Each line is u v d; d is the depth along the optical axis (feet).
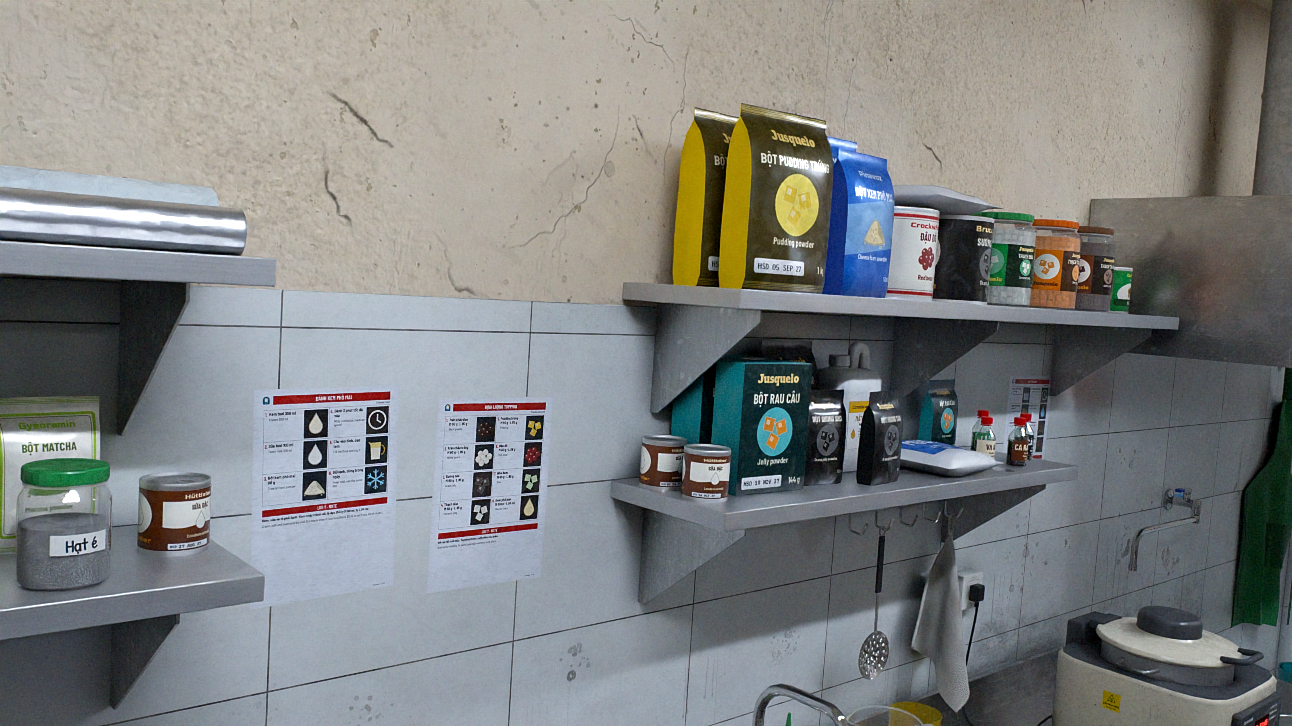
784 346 6.438
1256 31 11.147
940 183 7.699
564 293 5.582
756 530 6.739
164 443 4.318
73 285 4.043
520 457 5.480
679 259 5.714
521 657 5.616
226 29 4.330
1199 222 8.488
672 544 5.899
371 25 4.736
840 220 5.873
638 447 6.012
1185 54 10.104
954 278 6.900
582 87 5.527
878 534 7.601
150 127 4.178
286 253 4.585
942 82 7.593
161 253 3.389
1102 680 7.808
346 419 4.826
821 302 5.545
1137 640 7.886
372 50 4.751
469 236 5.172
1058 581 9.451
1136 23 9.405
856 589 7.496
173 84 4.218
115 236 3.505
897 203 6.675
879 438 6.237
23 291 3.936
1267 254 8.111
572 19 5.443
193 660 4.483
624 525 6.001
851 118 6.972
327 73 4.626
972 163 7.942
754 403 5.682
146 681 4.365
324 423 4.758
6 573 3.542
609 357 5.808
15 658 4.039
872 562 7.587
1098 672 7.832
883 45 7.115
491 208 5.238
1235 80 10.920
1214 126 10.694
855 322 7.190
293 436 4.669
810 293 5.490
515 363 5.406
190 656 4.473
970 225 6.873
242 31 4.372
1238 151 11.148
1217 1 10.452
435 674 5.276
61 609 3.299
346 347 4.795
